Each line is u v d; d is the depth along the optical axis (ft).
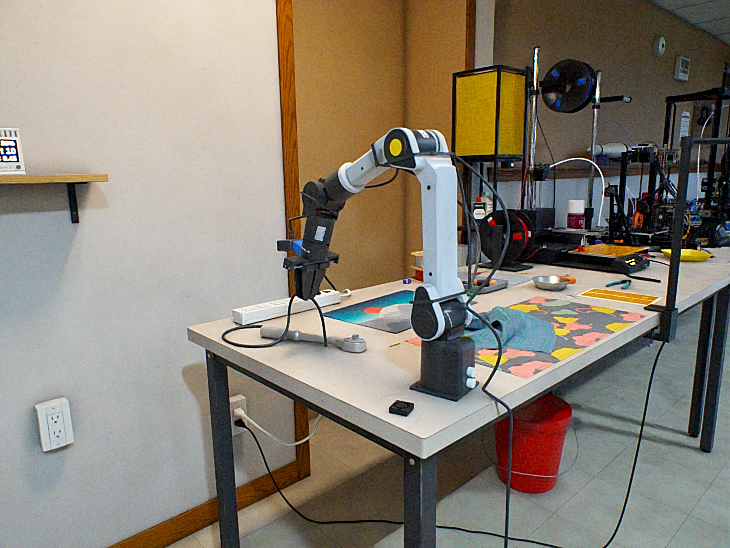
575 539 5.238
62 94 4.129
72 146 4.225
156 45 4.561
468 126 7.178
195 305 5.131
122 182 4.520
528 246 6.296
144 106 4.560
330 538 5.314
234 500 4.453
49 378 4.336
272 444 6.002
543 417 5.803
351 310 4.569
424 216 2.755
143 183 4.641
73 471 4.562
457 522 5.521
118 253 4.576
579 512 5.647
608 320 4.152
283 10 5.313
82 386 4.520
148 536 5.083
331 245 7.697
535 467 5.876
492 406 2.744
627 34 11.983
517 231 6.146
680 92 14.787
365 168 3.041
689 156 4.091
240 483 5.772
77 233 4.334
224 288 5.321
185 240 4.974
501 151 7.014
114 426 4.752
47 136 4.098
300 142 7.087
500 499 5.893
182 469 5.271
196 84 4.846
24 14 3.895
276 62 5.382
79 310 4.423
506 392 2.853
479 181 8.038
